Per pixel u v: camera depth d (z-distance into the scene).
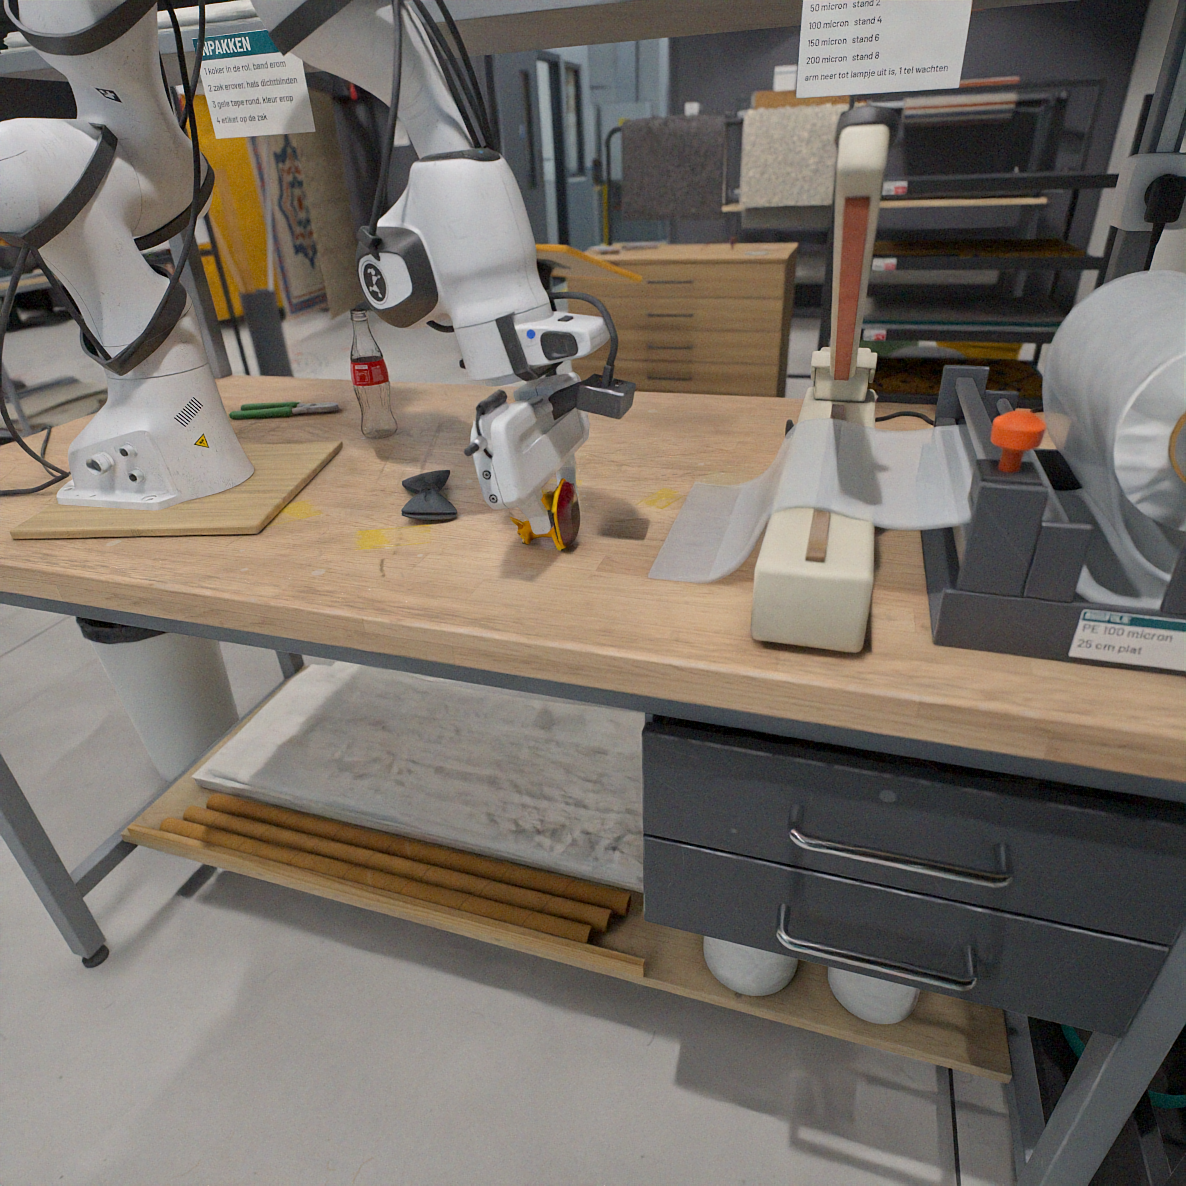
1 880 1.545
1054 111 5.182
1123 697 0.530
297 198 6.327
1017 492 0.519
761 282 2.962
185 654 1.618
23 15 0.673
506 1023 1.244
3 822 1.179
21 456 1.110
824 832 0.657
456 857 1.253
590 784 1.372
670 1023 1.232
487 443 0.622
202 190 0.850
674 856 0.731
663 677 0.602
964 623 0.577
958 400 0.814
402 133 6.586
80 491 0.914
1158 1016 0.652
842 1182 1.031
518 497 0.643
